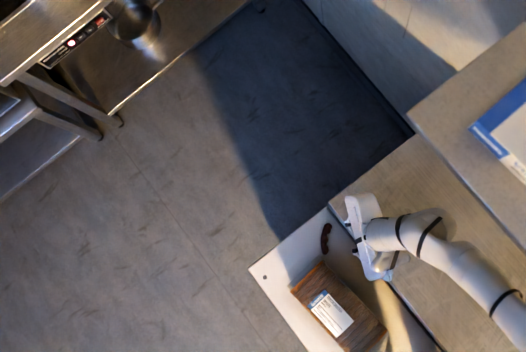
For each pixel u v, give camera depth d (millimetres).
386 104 2340
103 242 2541
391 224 1167
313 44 2499
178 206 2508
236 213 2465
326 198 2413
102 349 2485
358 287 1497
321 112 2459
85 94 2418
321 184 2423
